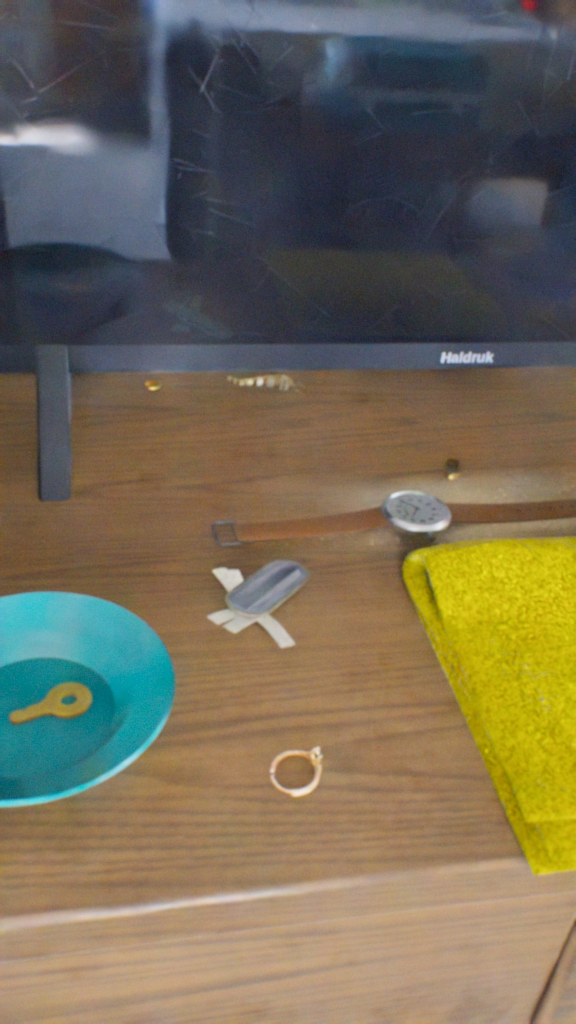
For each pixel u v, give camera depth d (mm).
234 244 516
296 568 469
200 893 320
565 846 337
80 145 472
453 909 381
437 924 386
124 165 482
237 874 327
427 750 381
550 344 591
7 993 360
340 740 382
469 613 434
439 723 394
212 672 409
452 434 607
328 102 481
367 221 522
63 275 510
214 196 499
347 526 504
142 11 443
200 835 339
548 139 512
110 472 539
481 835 348
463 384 671
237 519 508
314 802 355
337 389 650
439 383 670
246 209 506
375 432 602
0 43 440
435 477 561
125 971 366
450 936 394
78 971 360
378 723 391
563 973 434
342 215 517
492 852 342
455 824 351
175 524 500
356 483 548
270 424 601
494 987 428
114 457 553
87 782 329
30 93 455
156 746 372
